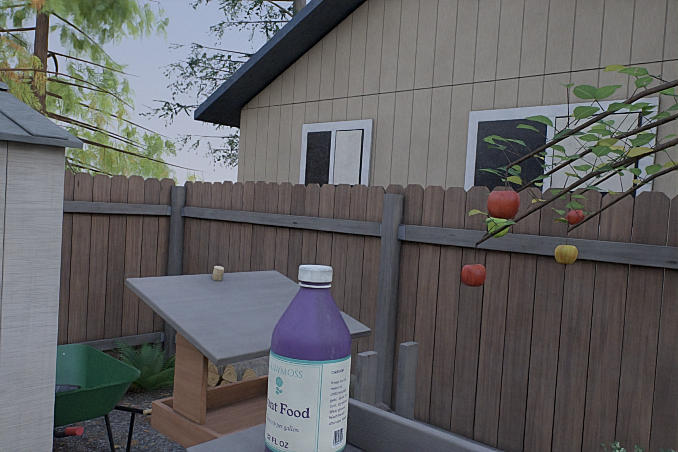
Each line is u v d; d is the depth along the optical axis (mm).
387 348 3431
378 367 3452
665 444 2478
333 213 3854
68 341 4540
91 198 4596
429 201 3328
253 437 688
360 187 3691
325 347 570
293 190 4126
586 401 2709
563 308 2788
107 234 4716
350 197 3754
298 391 569
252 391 1256
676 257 2425
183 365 1024
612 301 2636
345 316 1187
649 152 1318
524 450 2913
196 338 922
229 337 956
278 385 580
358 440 674
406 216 3440
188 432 999
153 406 1082
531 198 2907
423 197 3367
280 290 1235
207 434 960
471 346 3127
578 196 1835
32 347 2292
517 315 2948
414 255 3396
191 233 5018
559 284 2804
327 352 571
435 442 602
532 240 2859
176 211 5025
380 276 3452
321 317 581
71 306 4538
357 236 3702
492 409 3038
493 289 3044
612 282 2637
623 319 2603
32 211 2257
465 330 3153
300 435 570
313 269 590
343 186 3795
